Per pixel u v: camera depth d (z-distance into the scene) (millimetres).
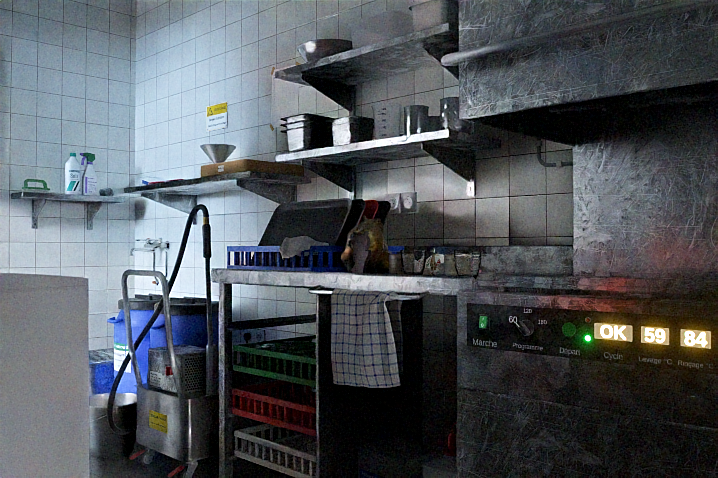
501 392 1657
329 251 2413
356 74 2846
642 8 1370
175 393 2811
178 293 4074
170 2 4172
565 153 2342
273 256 2615
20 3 3935
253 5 3582
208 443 2766
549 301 1570
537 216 2416
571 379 1530
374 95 2970
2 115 3863
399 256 2161
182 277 4044
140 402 2941
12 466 2206
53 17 4075
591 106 1836
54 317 2355
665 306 1387
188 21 4025
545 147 2395
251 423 2923
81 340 2453
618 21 1405
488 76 1704
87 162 4109
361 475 2315
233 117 3697
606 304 1475
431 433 2738
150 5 4345
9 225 3889
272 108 3457
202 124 3908
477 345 1706
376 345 1964
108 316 4320
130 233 4434
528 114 1997
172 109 4140
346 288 2160
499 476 1656
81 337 2453
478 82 1725
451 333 2674
